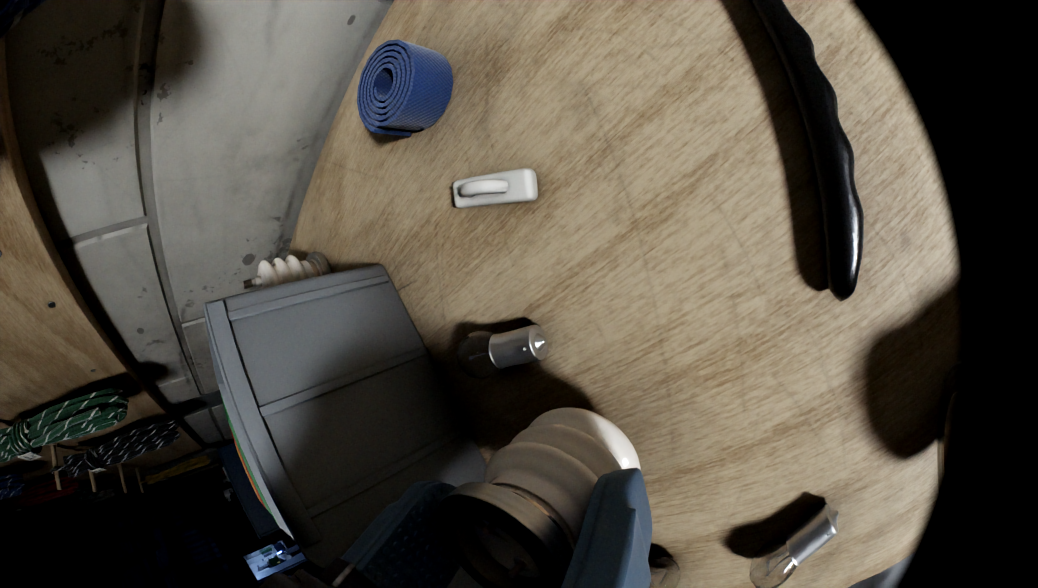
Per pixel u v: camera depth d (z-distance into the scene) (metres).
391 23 0.156
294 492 0.135
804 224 0.053
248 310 0.162
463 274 0.174
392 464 0.167
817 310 0.055
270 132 0.231
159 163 0.186
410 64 0.126
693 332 0.095
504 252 0.151
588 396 0.135
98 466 0.408
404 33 0.152
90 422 0.269
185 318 0.396
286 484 0.135
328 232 0.278
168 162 0.191
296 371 0.164
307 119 0.239
